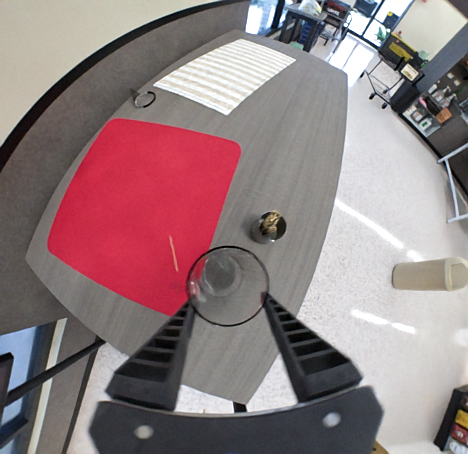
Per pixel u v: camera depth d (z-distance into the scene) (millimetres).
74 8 111
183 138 335
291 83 437
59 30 120
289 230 309
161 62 431
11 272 218
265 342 253
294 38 1999
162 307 250
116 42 246
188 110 361
